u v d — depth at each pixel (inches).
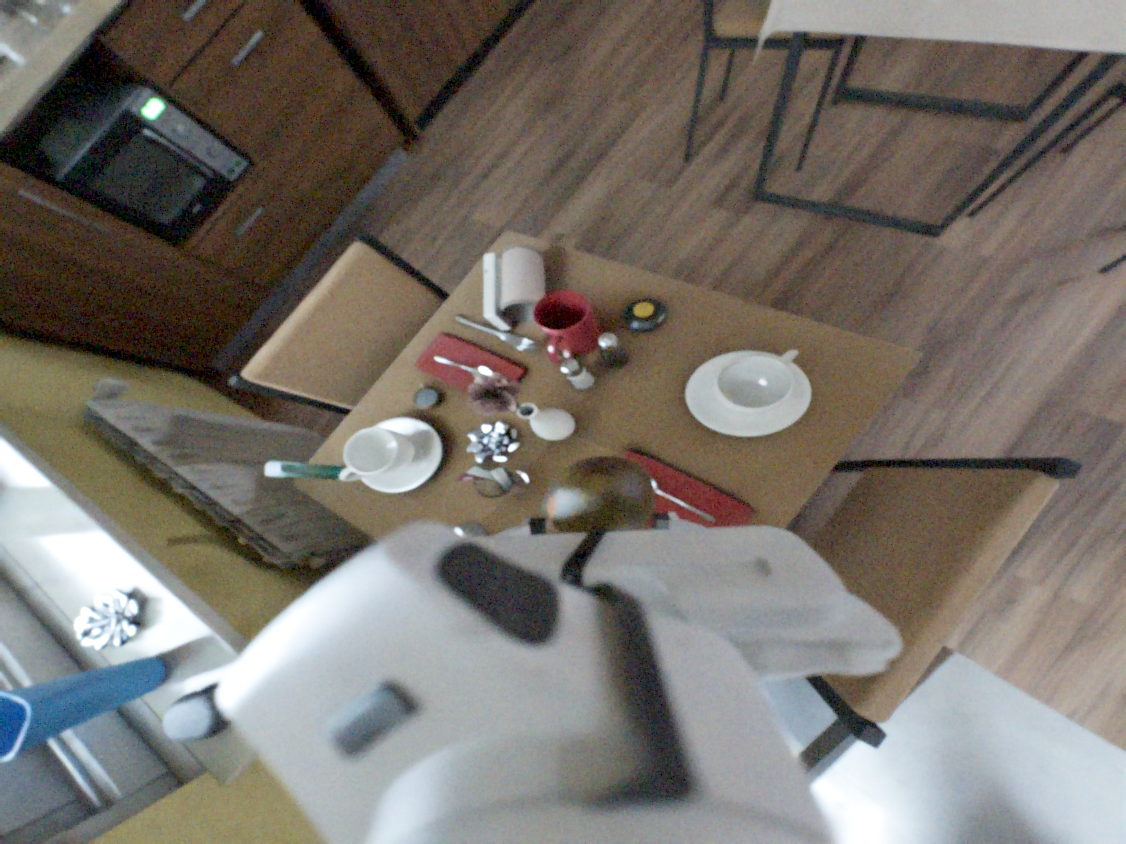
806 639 4.92
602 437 21.61
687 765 2.10
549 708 2.42
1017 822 13.77
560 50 70.12
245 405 64.91
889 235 50.04
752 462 19.62
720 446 20.13
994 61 52.11
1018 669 38.03
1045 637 38.12
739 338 21.16
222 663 16.27
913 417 44.85
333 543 31.77
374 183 70.73
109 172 53.29
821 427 19.28
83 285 49.55
